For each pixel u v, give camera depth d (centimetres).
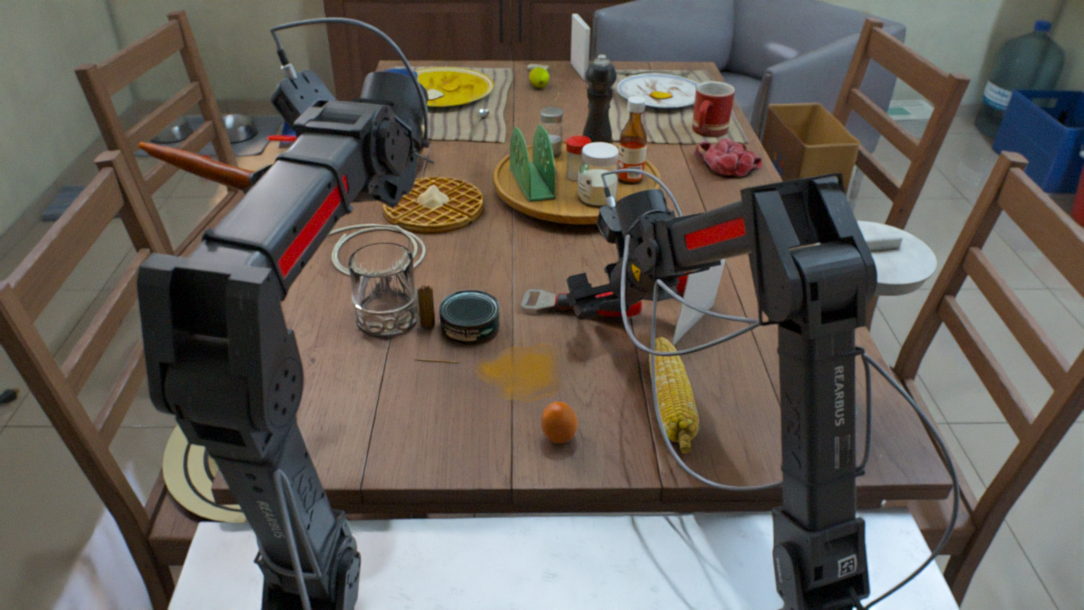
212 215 199.3
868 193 306.6
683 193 147.0
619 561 86.6
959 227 286.7
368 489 90.1
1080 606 162.4
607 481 91.3
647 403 101.9
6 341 96.7
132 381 122.1
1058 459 195.7
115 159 122.5
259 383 51.0
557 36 301.5
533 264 127.4
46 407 103.3
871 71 239.0
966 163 329.2
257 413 51.9
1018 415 117.5
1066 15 336.9
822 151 170.4
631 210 97.6
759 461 93.9
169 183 307.7
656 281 90.9
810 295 66.5
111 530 175.9
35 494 183.7
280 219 55.3
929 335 146.0
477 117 173.3
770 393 103.5
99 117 159.8
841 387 68.9
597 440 96.5
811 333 66.1
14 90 270.2
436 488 90.3
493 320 110.7
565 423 92.7
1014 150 324.5
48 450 194.9
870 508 92.8
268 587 73.0
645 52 257.7
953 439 201.1
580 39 190.1
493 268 126.3
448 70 192.1
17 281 97.7
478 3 294.5
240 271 50.0
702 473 92.4
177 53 346.1
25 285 99.4
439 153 159.4
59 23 297.1
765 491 91.3
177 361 52.7
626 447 95.6
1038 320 242.0
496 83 189.4
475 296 115.1
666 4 260.6
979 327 238.9
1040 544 175.0
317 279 123.4
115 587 164.2
